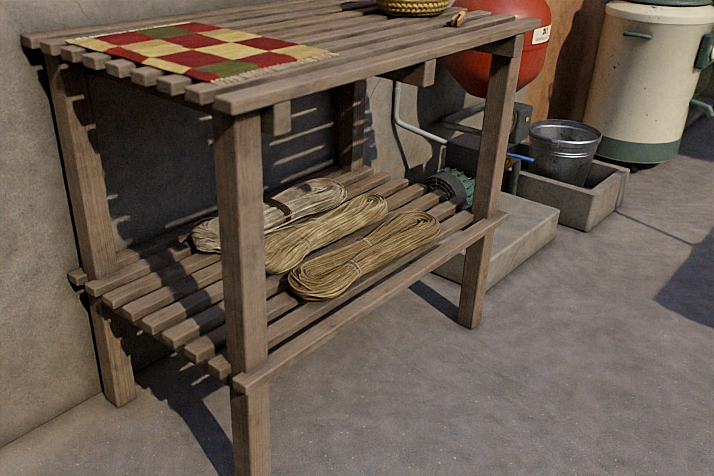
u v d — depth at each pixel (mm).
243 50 972
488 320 1672
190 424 1321
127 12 1167
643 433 1345
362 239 1307
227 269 933
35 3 1046
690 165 2673
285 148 1589
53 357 1278
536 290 1805
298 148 1625
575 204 2105
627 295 1799
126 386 1349
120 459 1238
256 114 838
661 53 2346
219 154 855
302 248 1276
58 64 1032
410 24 1277
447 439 1308
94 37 1006
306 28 1168
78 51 965
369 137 1838
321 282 1164
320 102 1632
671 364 1544
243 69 885
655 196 2391
